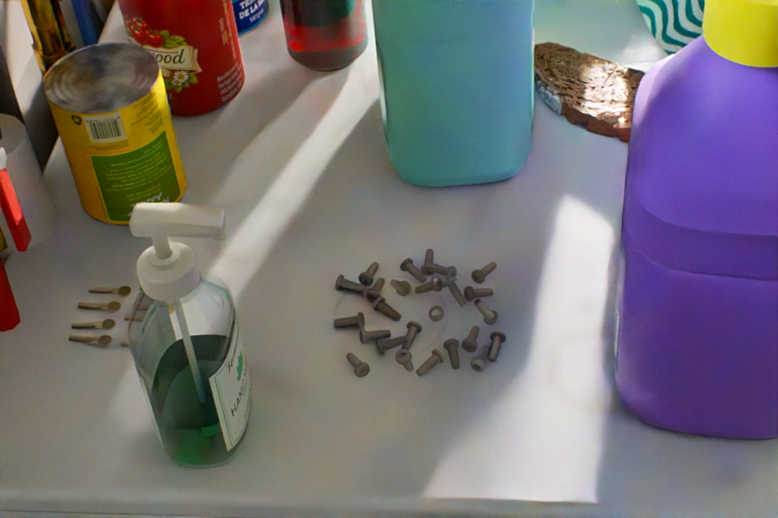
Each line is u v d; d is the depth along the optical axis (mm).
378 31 862
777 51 612
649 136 662
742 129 630
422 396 804
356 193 939
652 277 683
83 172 904
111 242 920
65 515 788
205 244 912
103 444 795
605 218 903
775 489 741
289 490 762
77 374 836
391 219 917
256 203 939
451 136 896
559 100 975
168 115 907
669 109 653
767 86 624
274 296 872
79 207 948
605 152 951
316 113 1006
